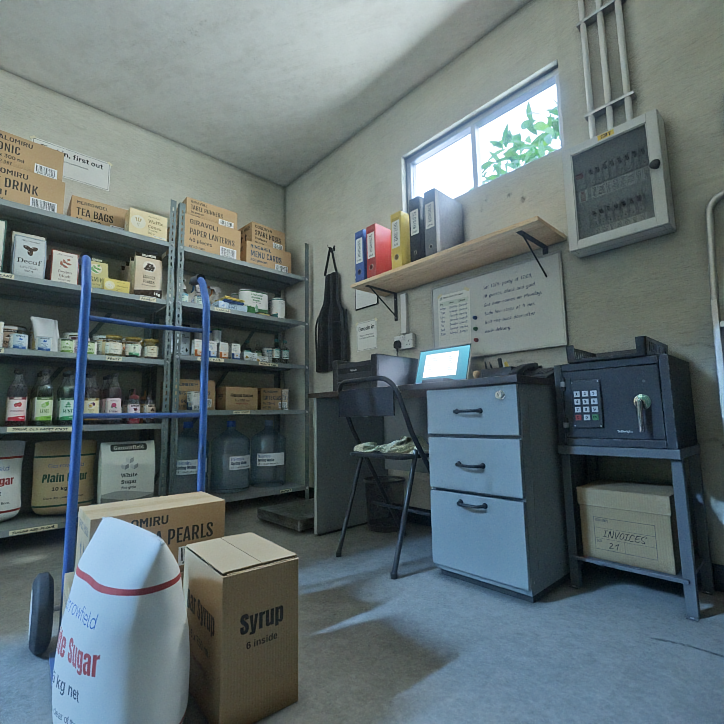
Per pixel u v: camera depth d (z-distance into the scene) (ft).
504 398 4.733
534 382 4.864
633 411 4.534
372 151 9.613
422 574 5.357
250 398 9.717
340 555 6.085
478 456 4.926
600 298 5.829
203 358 4.636
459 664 3.406
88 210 8.035
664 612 4.229
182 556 3.650
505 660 3.450
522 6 7.028
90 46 7.637
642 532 4.472
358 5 6.963
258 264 10.159
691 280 5.089
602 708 2.870
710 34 5.118
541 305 6.401
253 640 2.843
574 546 4.930
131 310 9.065
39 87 8.488
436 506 5.317
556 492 5.038
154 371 9.419
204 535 3.788
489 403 4.867
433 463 5.398
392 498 7.993
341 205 10.334
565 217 6.263
